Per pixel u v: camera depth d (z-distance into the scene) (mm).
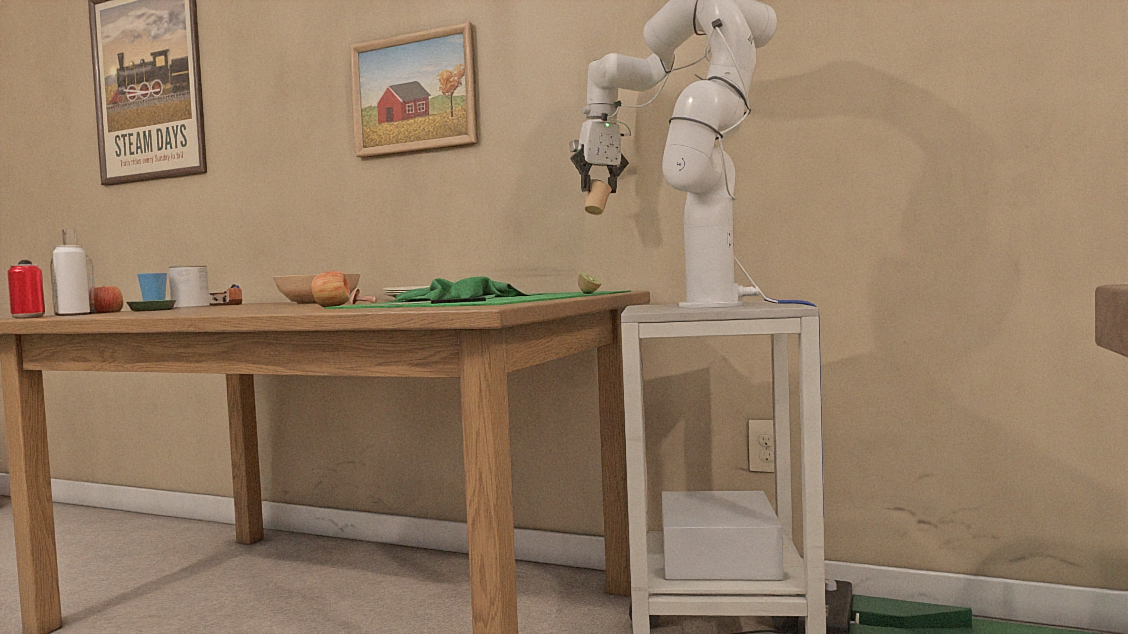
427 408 2236
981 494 1674
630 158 1942
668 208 1911
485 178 2110
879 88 1702
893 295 1718
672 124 1391
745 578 1396
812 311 1303
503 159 2085
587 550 2045
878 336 1736
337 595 1940
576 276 2021
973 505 1681
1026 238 1608
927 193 1678
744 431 1871
